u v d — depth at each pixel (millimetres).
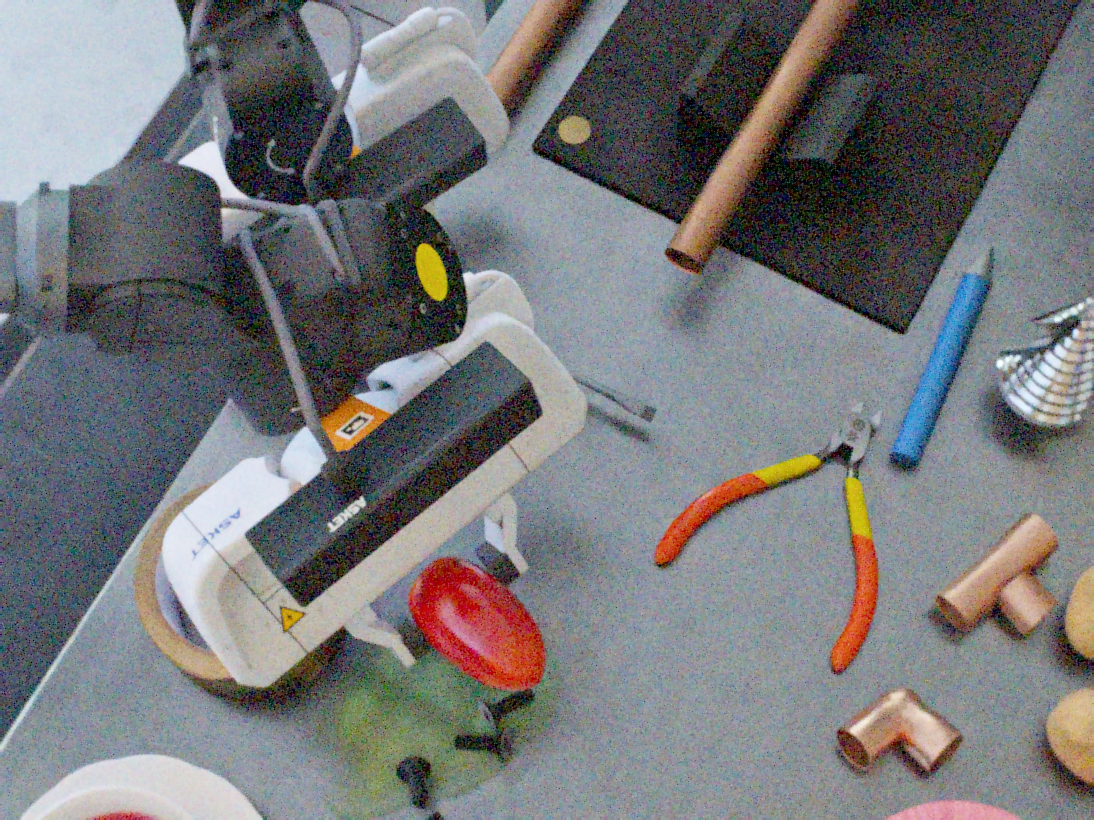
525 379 703
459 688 885
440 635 810
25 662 1476
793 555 905
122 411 1557
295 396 735
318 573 688
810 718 874
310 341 723
